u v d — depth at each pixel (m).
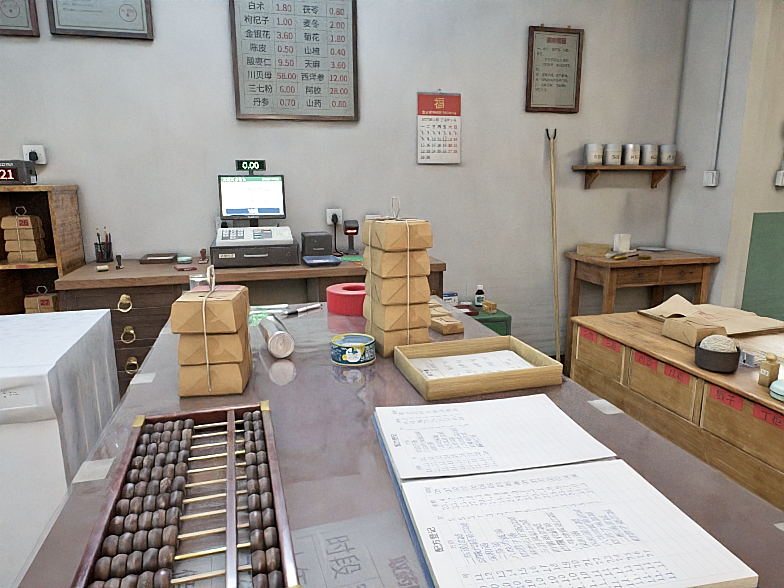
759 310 3.333
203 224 2.892
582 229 3.477
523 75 3.174
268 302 3.062
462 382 0.834
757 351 1.370
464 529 0.501
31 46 2.542
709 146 3.263
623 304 3.672
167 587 0.425
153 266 2.580
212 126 2.807
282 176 2.805
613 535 0.492
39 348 1.408
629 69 3.337
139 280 2.304
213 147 2.829
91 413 1.562
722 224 3.204
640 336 1.505
